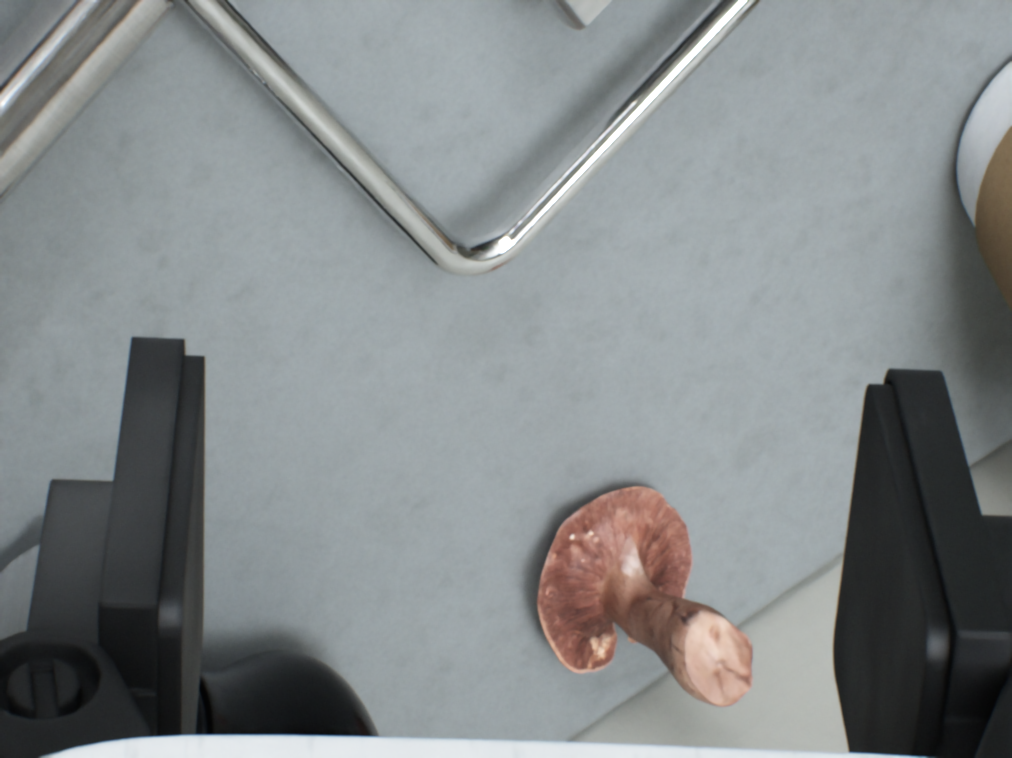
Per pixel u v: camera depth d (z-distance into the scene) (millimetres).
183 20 512
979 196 591
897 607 259
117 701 233
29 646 239
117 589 240
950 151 606
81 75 477
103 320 541
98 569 256
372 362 574
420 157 550
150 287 541
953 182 612
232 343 557
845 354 627
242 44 495
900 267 619
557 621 622
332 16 524
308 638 609
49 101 478
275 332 559
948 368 643
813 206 599
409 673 627
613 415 609
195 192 533
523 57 547
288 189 542
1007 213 580
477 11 537
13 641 238
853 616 280
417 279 567
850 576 283
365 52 531
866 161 598
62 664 237
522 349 588
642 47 557
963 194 605
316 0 521
